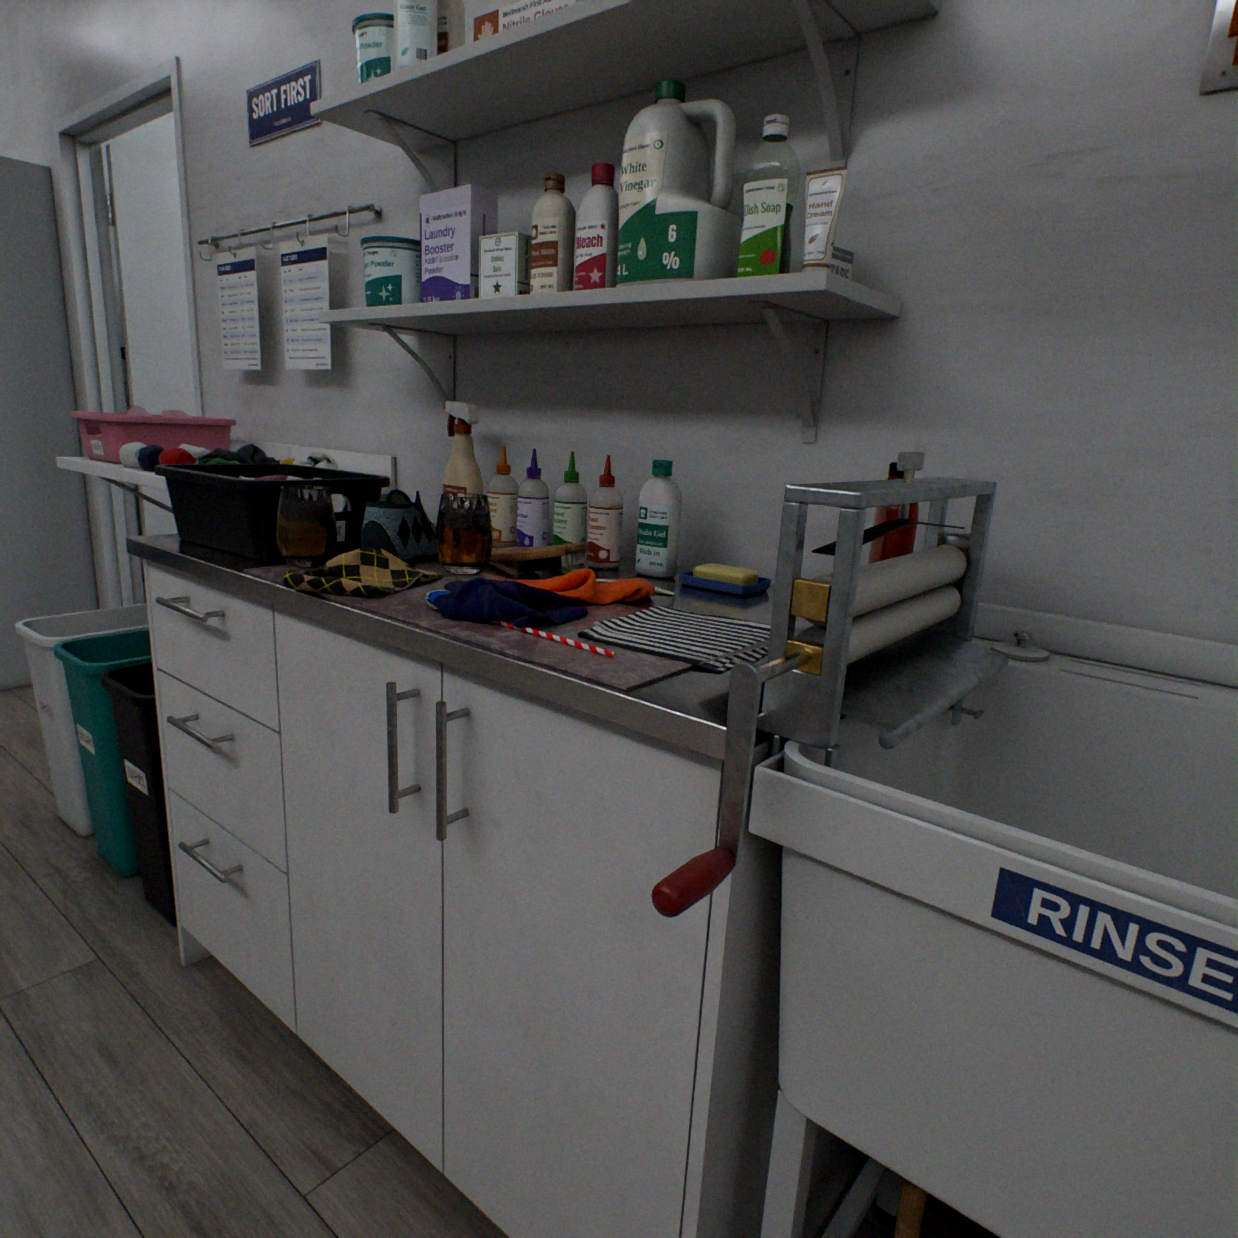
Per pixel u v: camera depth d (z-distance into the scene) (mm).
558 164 1465
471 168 1604
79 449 3192
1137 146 929
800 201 1191
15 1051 1429
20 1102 1327
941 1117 644
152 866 1789
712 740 681
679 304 1113
